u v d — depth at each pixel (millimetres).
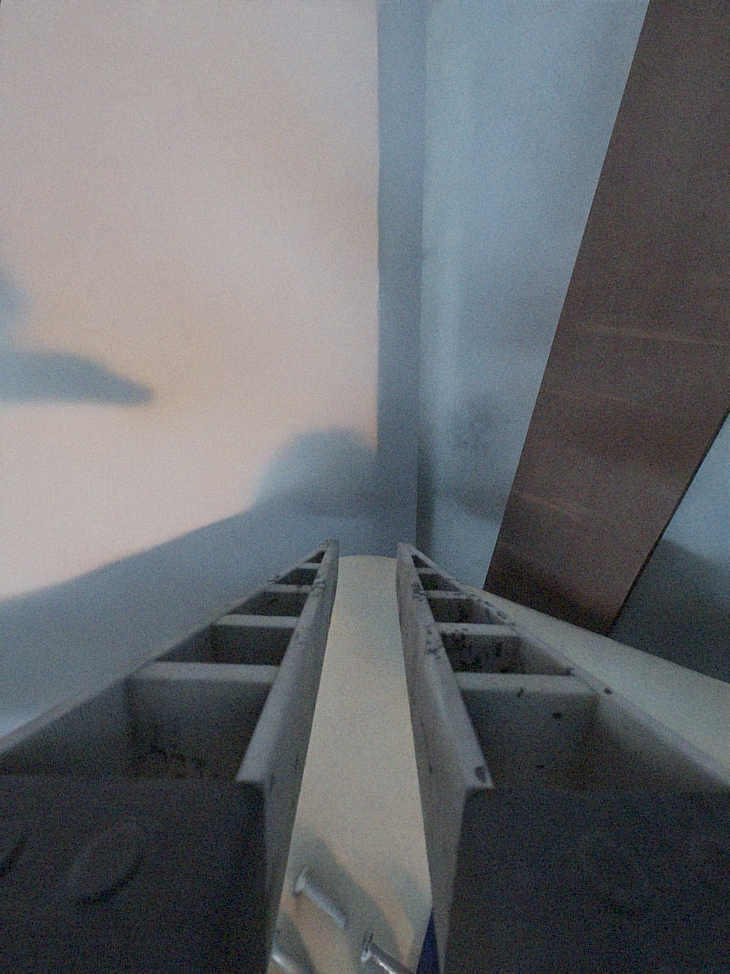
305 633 55
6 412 346
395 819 196
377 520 768
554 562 411
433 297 766
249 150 434
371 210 571
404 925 162
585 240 312
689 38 241
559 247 565
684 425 292
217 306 451
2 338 333
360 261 580
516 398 682
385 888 172
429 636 56
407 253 644
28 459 365
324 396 596
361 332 617
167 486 463
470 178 644
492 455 754
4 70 297
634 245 288
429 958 154
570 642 314
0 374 338
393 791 207
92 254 361
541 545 418
